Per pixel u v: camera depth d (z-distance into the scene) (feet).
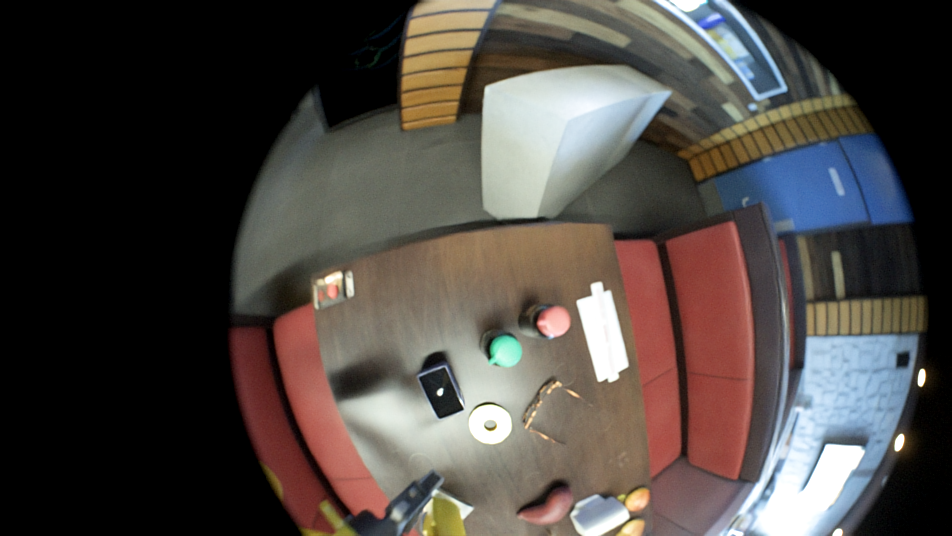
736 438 2.713
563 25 1.377
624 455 2.041
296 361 1.025
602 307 1.919
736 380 2.708
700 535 1.913
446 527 0.842
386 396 1.095
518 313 1.601
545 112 1.538
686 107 3.992
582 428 1.816
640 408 2.140
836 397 4.097
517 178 2.599
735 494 2.414
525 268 1.633
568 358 1.778
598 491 1.881
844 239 2.944
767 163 4.532
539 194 2.680
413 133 2.797
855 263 2.743
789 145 3.386
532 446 1.596
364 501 1.206
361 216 2.496
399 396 1.148
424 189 3.126
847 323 3.317
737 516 1.961
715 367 3.013
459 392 1.271
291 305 1.608
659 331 3.600
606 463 1.931
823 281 4.078
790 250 4.734
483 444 1.414
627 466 2.063
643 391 3.407
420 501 0.463
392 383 1.131
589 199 4.850
